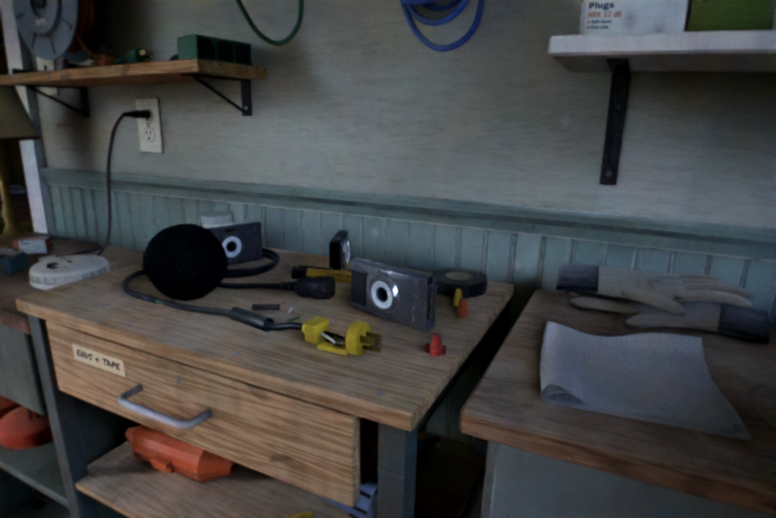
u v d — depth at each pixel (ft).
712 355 1.730
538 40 2.296
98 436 2.824
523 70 2.358
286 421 1.610
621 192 2.299
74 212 4.151
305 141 2.985
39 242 3.512
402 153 2.732
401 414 1.385
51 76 3.044
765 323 1.818
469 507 2.385
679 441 1.253
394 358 1.691
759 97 1.979
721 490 1.134
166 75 2.754
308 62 2.849
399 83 2.643
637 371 1.577
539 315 2.083
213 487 2.434
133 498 2.342
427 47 2.531
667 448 1.226
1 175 3.601
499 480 1.438
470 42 2.433
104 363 1.994
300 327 1.799
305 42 2.826
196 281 2.099
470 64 2.458
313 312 2.083
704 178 2.137
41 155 4.138
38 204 4.274
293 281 2.258
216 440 1.794
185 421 1.690
